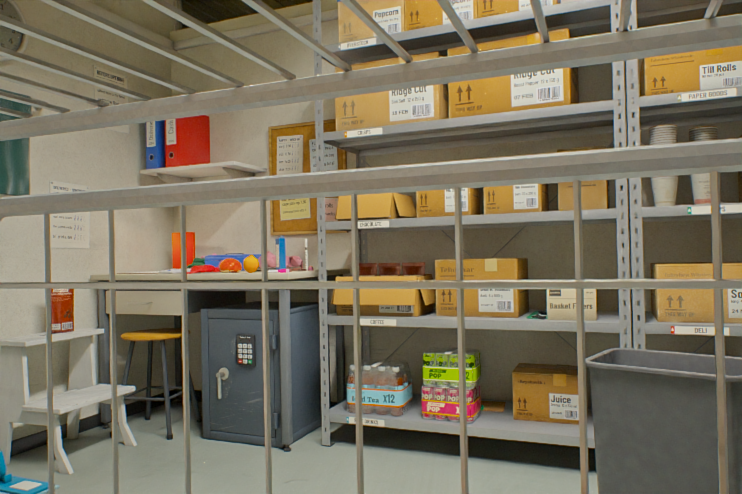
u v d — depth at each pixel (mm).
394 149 2852
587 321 2122
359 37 2505
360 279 2483
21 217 2538
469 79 345
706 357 1674
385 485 2063
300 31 309
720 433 322
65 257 2735
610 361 1780
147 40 316
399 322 2372
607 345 2504
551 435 2143
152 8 3291
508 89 2251
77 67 2822
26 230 2558
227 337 2585
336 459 2335
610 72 2500
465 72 341
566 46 319
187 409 453
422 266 2579
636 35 307
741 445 1415
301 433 2610
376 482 2091
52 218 2674
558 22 2300
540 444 2460
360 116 2500
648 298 2443
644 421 1534
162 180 3330
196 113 414
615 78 2058
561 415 2271
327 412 2494
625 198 2046
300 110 3084
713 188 324
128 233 3089
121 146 3060
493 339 2691
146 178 3217
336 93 373
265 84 390
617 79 2056
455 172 369
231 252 3252
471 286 368
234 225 3244
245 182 427
